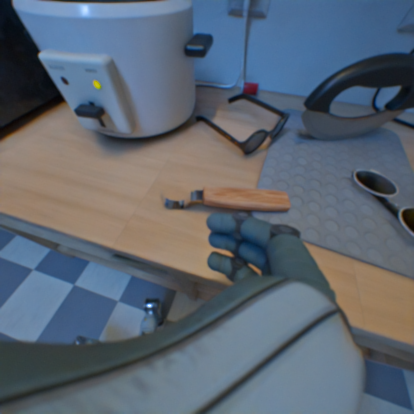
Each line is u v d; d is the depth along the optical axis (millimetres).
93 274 1016
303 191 233
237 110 363
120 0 170
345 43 329
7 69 272
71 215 209
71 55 182
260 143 275
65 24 167
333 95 224
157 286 988
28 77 298
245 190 205
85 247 596
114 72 195
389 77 211
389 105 255
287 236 65
